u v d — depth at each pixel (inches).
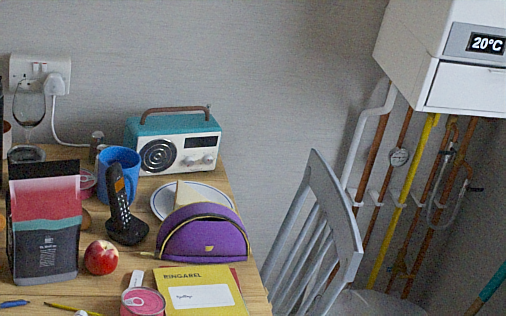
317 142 82.28
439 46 64.59
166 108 70.61
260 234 88.03
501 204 83.99
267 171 83.07
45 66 68.50
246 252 65.51
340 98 79.66
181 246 61.91
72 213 55.55
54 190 54.79
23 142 74.55
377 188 87.87
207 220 64.86
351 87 79.17
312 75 77.34
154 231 65.85
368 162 81.75
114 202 61.98
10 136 69.70
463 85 67.37
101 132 71.55
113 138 76.57
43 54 69.67
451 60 67.22
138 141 69.26
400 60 70.90
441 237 94.90
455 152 79.69
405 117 79.81
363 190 83.63
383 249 89.68
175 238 61.77
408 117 79.44
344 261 62.34
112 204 62.18
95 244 58.93
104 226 65.08
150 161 70.99
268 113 78.83
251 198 84.73
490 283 80.49
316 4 72.86
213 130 72.42
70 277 58.48
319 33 74.75
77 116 74.25
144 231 64.63
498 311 83.26
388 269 96.03
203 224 61.79
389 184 87.92
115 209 62.29
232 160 81.25
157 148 70.50
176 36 71.69
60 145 74.49
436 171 88.37
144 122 70.38
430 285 98.70
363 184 83.18
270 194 84.98
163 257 62.56
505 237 82.88
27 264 56.01
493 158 85.97
